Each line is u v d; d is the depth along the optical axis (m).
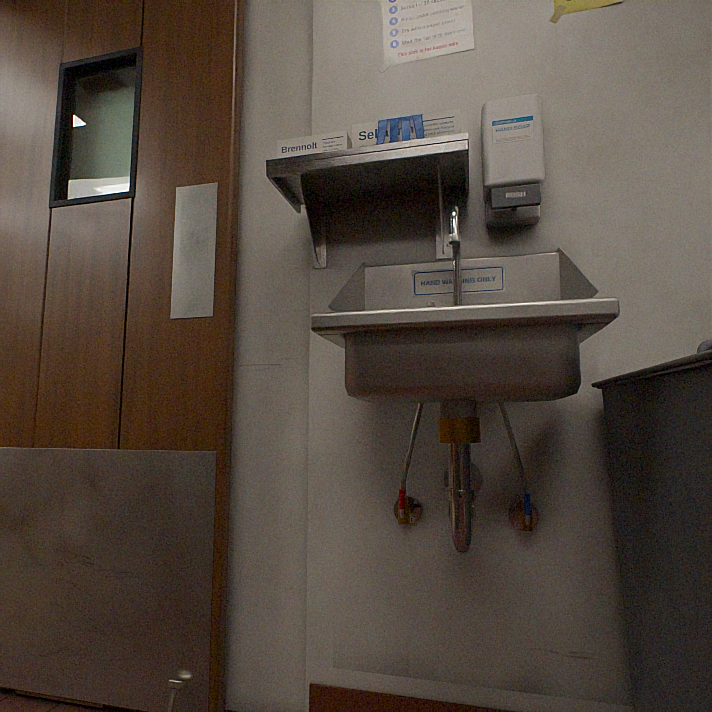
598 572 0.930
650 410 0.663
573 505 0.954
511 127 0.973
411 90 1.137
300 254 1.224
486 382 0.678
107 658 1.134
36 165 1.362
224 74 1.241
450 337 0.697
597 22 1.050
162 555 1.129
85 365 1.244
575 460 0.962
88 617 1.158
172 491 1.142
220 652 1.082
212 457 1.126
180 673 1.086
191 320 1.183
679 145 0.982
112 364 1.225
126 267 1.248
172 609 1.108
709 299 0.937
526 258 1.012
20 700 1.174
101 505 1.184
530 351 0.668
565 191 1.026
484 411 1.015
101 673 1.133
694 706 0.577
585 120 1.032
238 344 1.238
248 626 1.147
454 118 0.936
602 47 1.041
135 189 1.268
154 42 1.309
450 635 0.982
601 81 1.034
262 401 1.204
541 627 0.943
